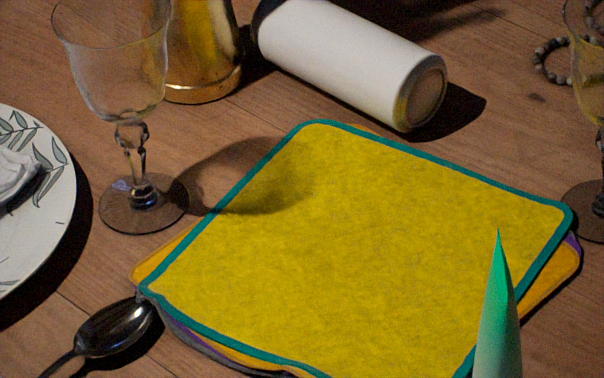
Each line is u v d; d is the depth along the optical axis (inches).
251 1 52.50
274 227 43.47
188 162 46.25
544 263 41.82
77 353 39.75
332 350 39.80
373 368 39.26
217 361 40.11
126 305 41.31
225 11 47.20
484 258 42.03
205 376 39.74
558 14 50.87
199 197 45.02
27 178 44.60
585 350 39.65
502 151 45.80
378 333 40.16
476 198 43.90
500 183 44.56
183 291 41.74
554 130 46.39
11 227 44.07
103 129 47.69
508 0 51.65
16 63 50.57
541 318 40.59
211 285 41.86
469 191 44.14
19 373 40.21
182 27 46.66
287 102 48.18
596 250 42.40
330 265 42.18
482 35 50.25
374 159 45.46
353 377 39.05
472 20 50.92
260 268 42.25
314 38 46.82
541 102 47.43
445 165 45.10
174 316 40.81
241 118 47.70
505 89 48.04
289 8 47.65
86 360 40.41
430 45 50.00
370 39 46.05
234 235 43.31
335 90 46.77
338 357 39.61
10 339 41.15
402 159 45.38
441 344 39.74
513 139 46.19
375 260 42.22
